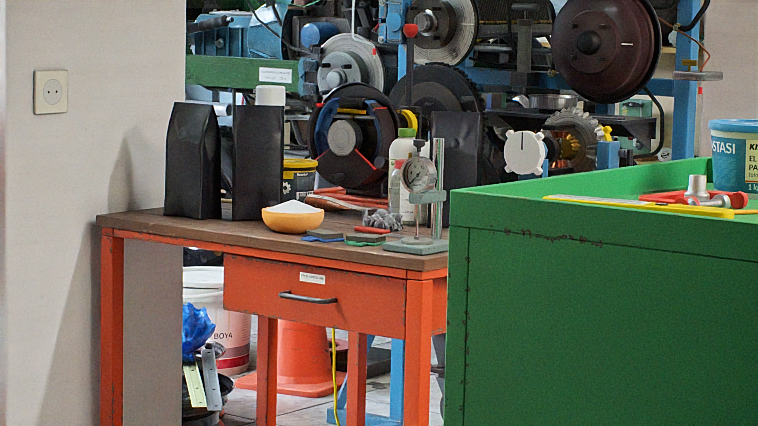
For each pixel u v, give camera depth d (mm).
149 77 3855
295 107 8553
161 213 3784
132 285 3873
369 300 3355
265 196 3688
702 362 1933
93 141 3744
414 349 3288
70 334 3744
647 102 6644
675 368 1952
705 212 2034
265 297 3505
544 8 5161
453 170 3630
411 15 4524
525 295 2058
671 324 1951
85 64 3707
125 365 3878
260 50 5433
